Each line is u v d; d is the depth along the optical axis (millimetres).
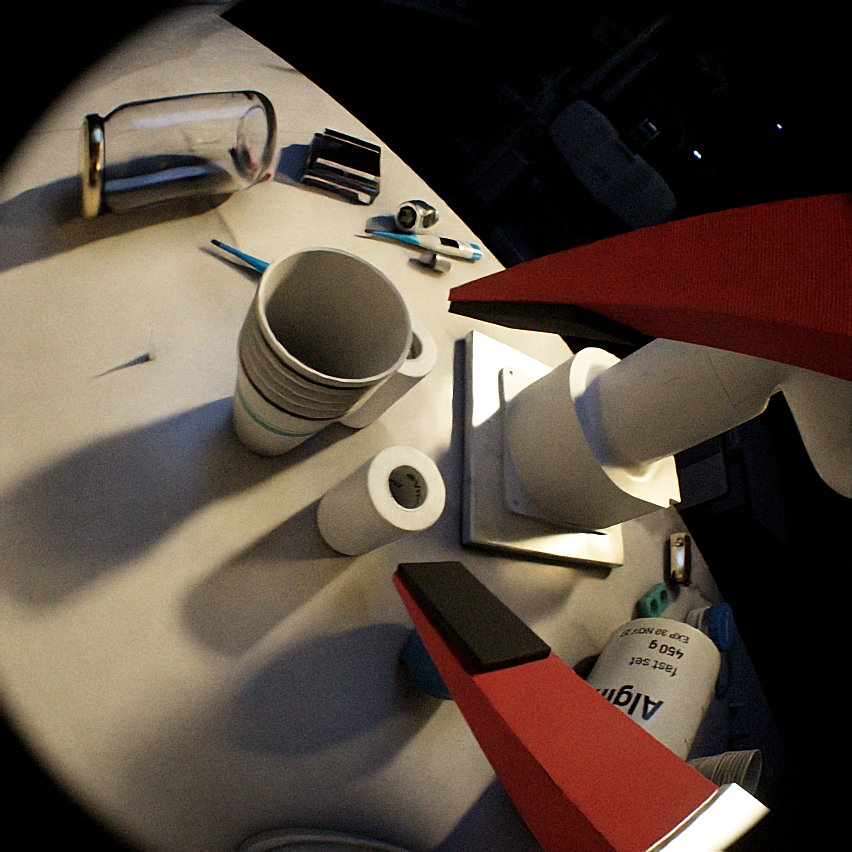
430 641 72
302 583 254
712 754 408
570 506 336
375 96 1533
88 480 204
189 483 238
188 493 236
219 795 174
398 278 386
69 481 196
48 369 205
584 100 1278
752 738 485
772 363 202
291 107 409
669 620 294
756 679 533
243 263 307
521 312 60
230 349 280
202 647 209
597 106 1263
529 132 1698
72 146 245
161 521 222
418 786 235
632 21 2533
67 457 199
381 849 196
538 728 50
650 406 273
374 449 313
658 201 1363
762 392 218
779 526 1035
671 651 270
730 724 451
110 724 160
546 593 348
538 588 345
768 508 1001
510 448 352
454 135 2650
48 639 159
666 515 490
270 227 332
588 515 347
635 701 246
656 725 226
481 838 235
